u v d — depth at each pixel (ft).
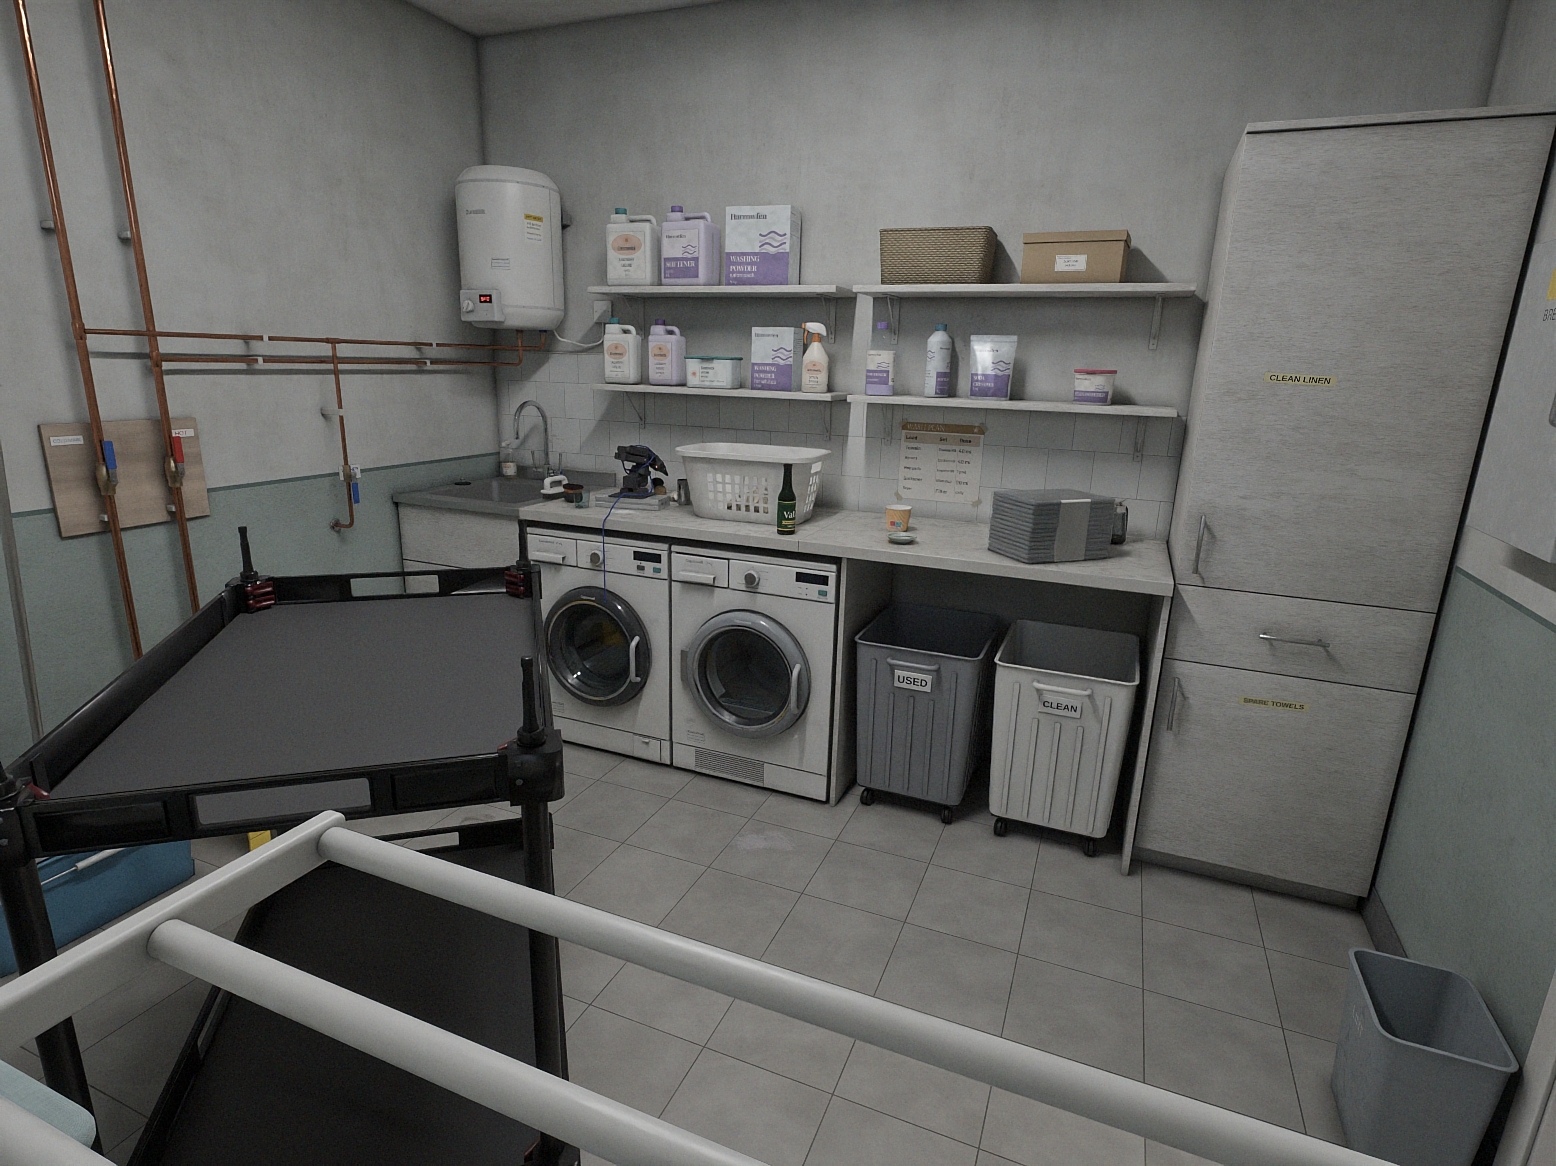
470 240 10.184
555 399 11.810
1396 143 6.213
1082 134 8.590
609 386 10.515
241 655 4.940
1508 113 5.910
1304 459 6.902
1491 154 6.023
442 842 8.379
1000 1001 6.496
